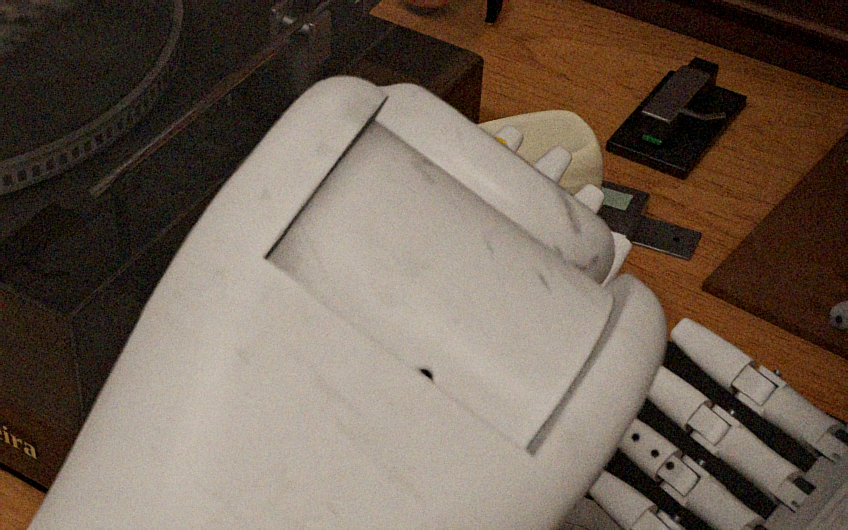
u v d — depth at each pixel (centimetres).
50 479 78.1
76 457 34.4
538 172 42.1
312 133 35.4
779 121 100.8
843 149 97.7
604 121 101.1
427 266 35.5
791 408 56.9
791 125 100.5
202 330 33.7
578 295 36.7
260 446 32.9
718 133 99.1
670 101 97.0
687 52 106.0
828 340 86.6
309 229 35.3
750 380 58.5
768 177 97.1
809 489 54.5
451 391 35.3
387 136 37.4
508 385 35.3
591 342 36.0
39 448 77.0
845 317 53.7
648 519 58.7
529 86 103.8
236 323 33.6
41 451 77.0
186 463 32.7
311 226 35.3
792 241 92.1
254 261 34.1
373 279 35.3
